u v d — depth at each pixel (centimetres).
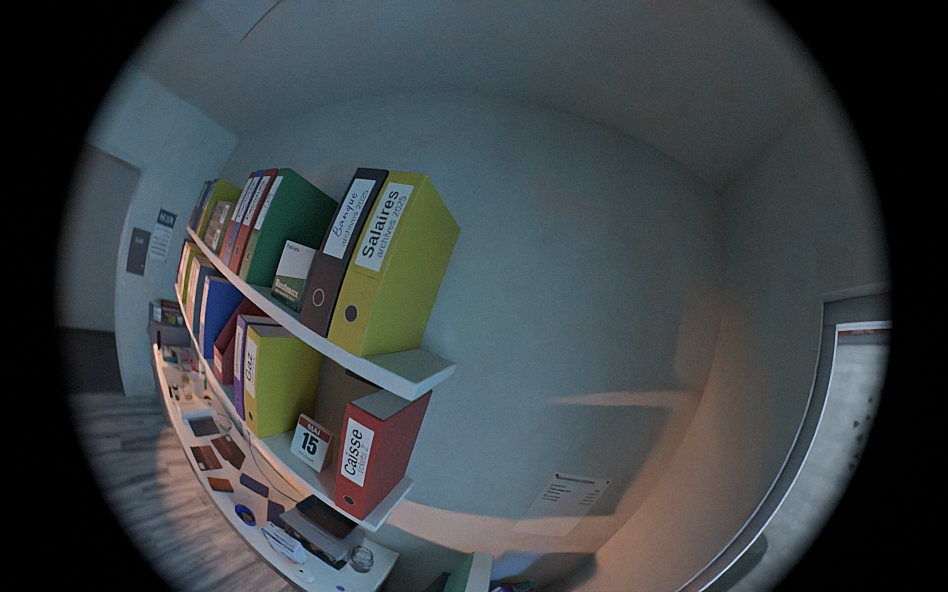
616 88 48.4
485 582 36.3
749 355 34.5
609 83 47.8
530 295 67.5
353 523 57.2
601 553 46.5
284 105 85.5
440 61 60.9
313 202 65.2
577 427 61.6
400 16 34.6
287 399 56.6
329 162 84.1
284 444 49.8
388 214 41.8
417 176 41.8
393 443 46.3
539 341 65.9
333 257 42.7
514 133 73.2
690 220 61.2
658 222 63.4
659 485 50.4
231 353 56.1
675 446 53.9
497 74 63.4
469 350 68.3
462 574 43.8
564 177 69.3
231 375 55.8
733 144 30.3
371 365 40.4
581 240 66.8
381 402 46.1
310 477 43.5
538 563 54.1
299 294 49.3
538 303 67.0
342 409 72.1
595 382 62.4
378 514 42.4
